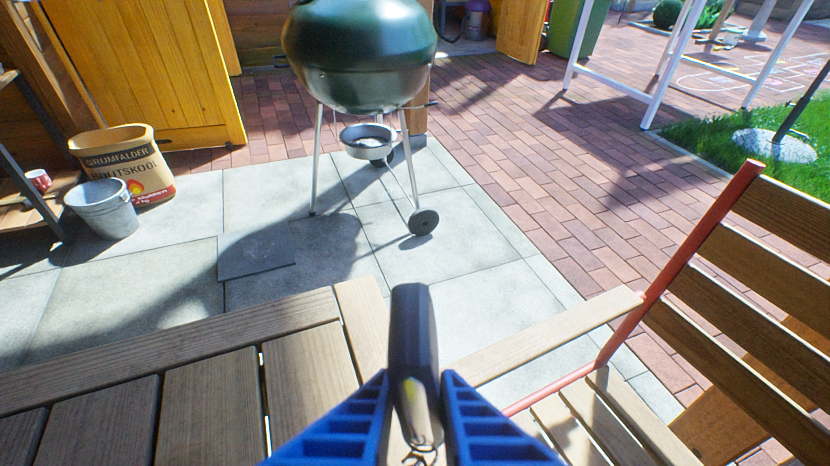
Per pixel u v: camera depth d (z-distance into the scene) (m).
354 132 1.746
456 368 0.502
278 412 0.372
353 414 0.105
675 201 1.998
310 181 2.041
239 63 3.277
